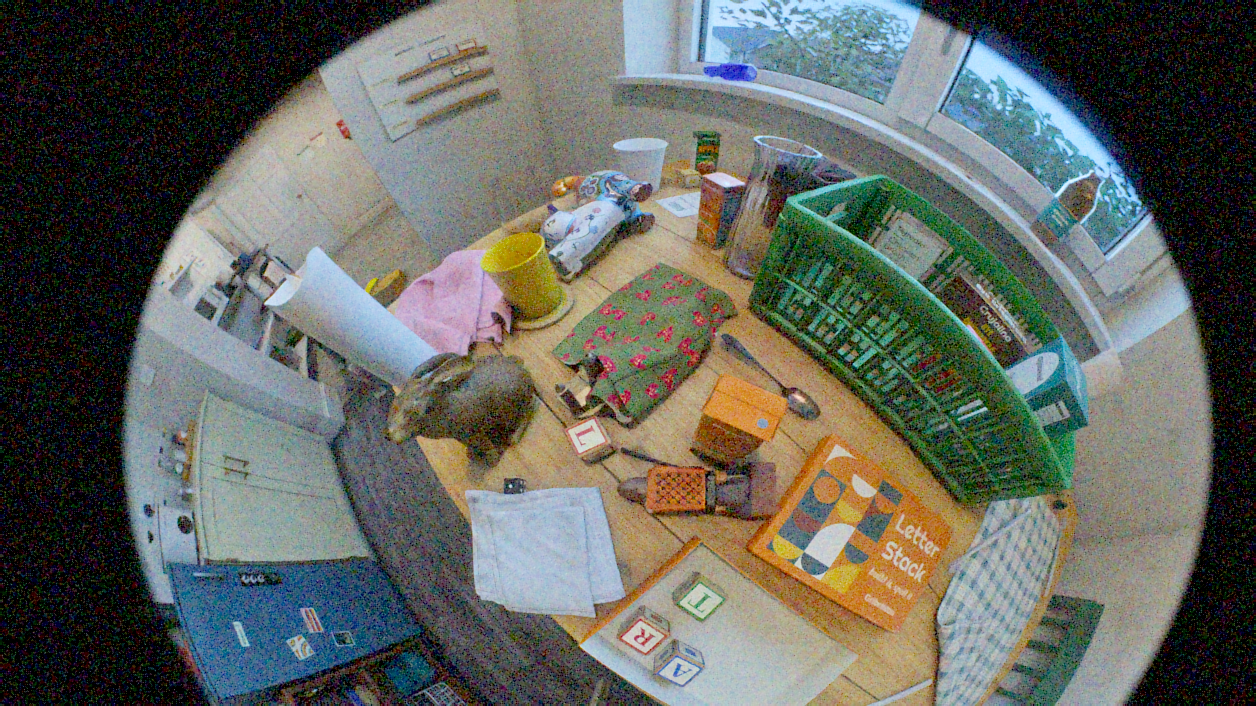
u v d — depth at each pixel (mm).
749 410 187
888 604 235
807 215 181
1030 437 146
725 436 206
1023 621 221
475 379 230
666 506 250
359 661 446
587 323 335
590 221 304
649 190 308
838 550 253
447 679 677
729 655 244
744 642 248
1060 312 187
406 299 342
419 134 353
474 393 225
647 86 329
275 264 684
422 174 517
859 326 247
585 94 409
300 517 585
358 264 1448
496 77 288
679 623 254
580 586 248
